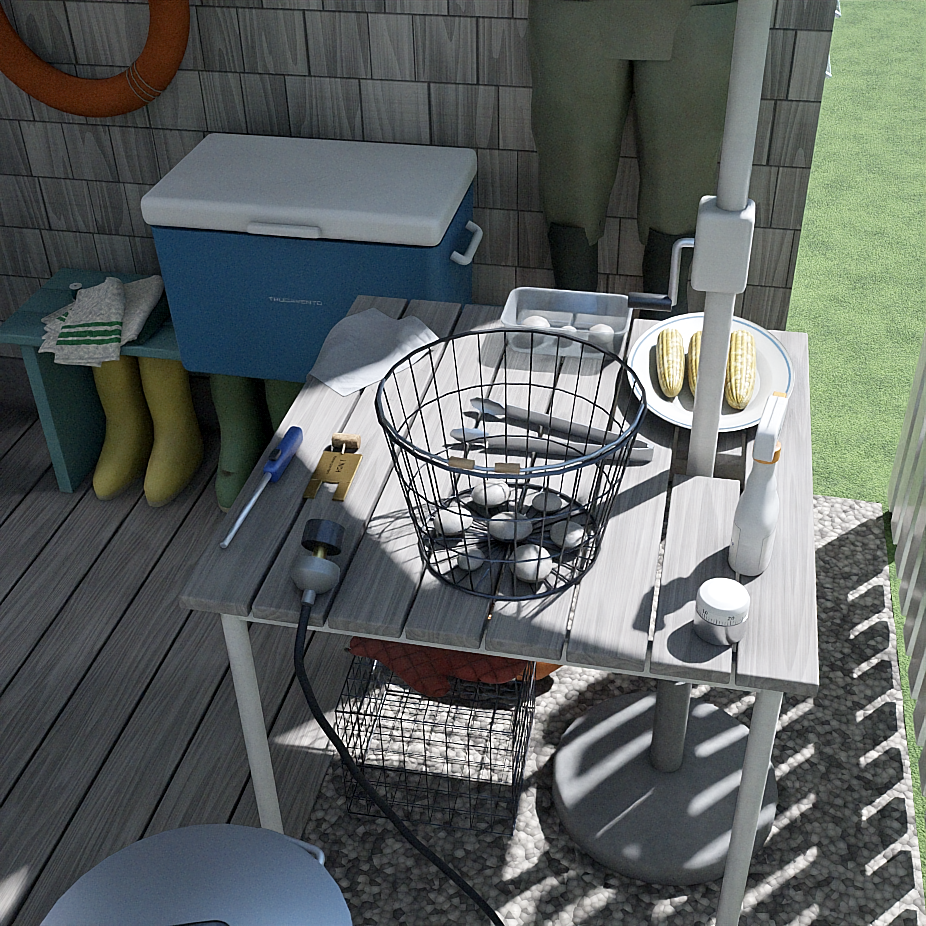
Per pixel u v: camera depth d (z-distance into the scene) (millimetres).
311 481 1701
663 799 2047
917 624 2285
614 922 1944
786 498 1652
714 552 1563
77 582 2641
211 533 2769
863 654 2418
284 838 1327
